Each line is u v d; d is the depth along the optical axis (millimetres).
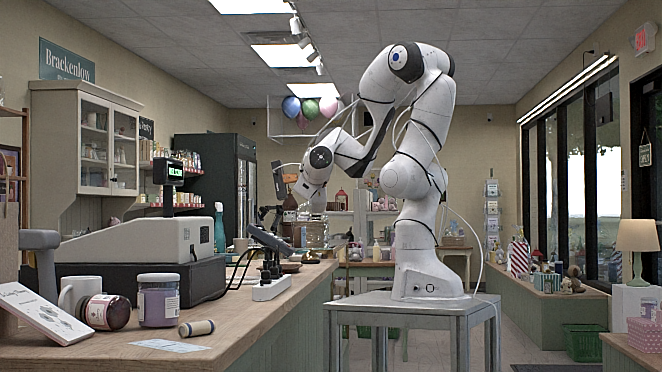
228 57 8394
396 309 2182
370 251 8111
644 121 6095
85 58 6873
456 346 2117
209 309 1991
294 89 10648
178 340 1518
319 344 3461
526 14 6599
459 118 12327
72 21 6615
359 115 12455
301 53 8197
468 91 10924
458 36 7433
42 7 6058
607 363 4656
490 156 12274
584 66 7638
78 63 6722
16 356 1360
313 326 3233
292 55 8300
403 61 2296
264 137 12568
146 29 7071
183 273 1993
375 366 2581
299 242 4062
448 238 11913
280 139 12143
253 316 1856
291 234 12248
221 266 2339
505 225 12229
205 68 9025
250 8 6352
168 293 1669
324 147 2520
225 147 9313
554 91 8766
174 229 2012
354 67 9031
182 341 1506
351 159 2557
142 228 2019
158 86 8963
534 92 10510
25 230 1886
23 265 2028
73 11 6412
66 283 1695
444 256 12293
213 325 1593
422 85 2315
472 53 8255
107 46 7406
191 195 8769
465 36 7434
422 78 2315
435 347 7067
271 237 2870
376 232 12387
